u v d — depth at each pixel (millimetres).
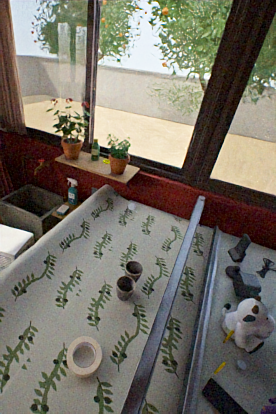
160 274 1129
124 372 772
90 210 1423
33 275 1015
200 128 1330
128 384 745
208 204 1494
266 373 809
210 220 1543
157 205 1683
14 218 1963
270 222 1366
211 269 1139
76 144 1554
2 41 1565
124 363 794
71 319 902
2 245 1626
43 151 1960
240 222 1452
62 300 969
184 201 1565
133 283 978
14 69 1629
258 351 868
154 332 725
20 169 2223
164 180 1548
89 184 1897
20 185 2349
